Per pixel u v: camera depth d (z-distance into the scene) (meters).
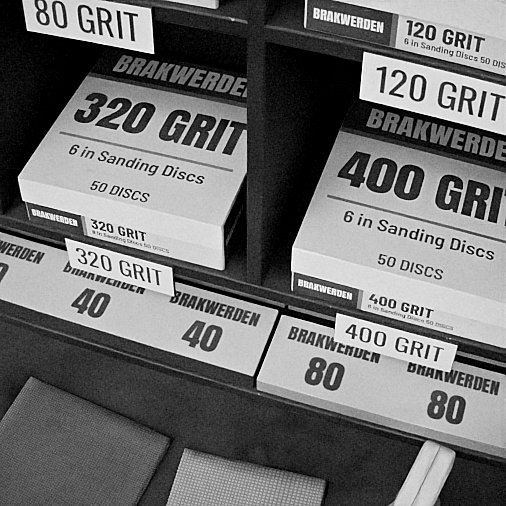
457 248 0.638
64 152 0.696
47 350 1.006
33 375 0.984
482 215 0.658
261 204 0.615
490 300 0.610
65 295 0.817
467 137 0.712
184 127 0.715
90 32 0.551
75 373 0.987
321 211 0.659
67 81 0.770
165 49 0.781
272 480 0.904
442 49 0.488
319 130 0.750
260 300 0.840
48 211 0.700
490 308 0.615
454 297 0.619
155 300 0.815
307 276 0.656
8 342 1.011
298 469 0.916
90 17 0.542
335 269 0.639
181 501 0.887
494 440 0.730
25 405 0.953
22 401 0.956
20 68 0.684
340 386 0.764
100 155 0.694
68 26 0.553
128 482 0.899
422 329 0.653
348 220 0.653
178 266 0.690
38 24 0.559
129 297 0.817
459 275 0.622
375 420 0.756
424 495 0.611
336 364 0.778
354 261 0.629
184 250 0.682
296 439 0.939
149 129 0.713
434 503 0.652
